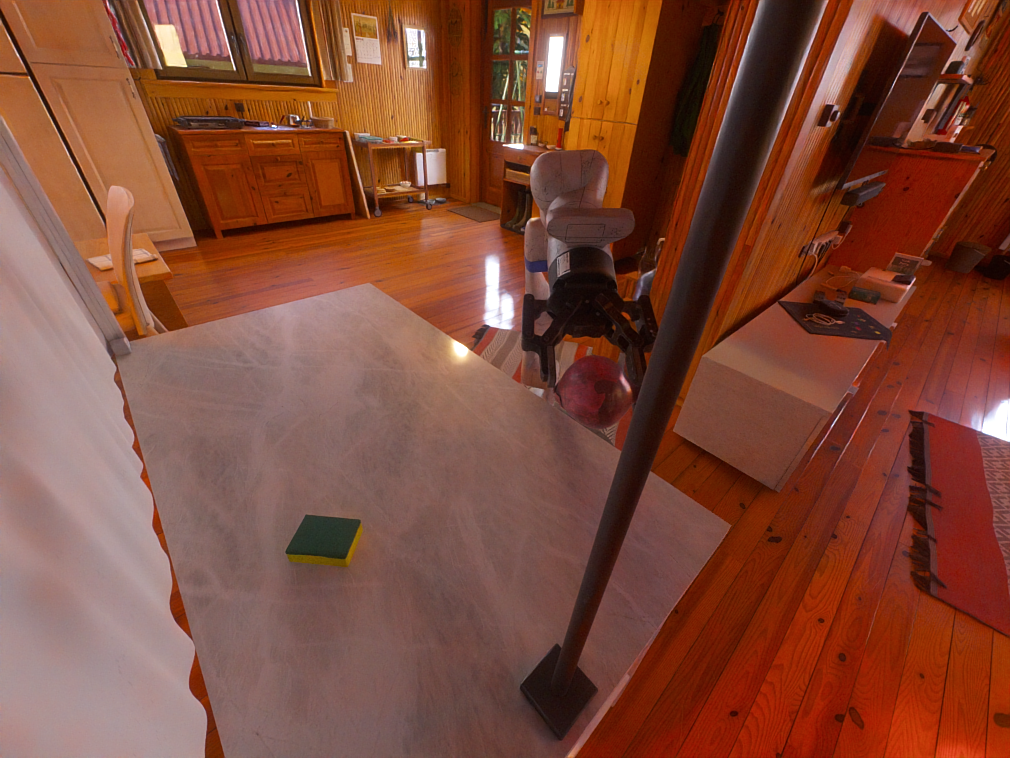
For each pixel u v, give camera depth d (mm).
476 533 586
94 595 318
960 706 1075
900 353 2630
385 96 4501
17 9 2417
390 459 692
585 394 370
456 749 395
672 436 1871
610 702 862
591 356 392
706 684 1083
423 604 502
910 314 3149
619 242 3420
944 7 1896
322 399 811
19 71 2503
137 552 448
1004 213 4052
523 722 414
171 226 3330
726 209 145
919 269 4071
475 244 3996
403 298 2914
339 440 722
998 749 1006
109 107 2822
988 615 1270
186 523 575
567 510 626
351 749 391
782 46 119
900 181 2413
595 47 2903
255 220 3836
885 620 1245
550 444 741
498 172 5053
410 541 570
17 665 203
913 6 1577
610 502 249
